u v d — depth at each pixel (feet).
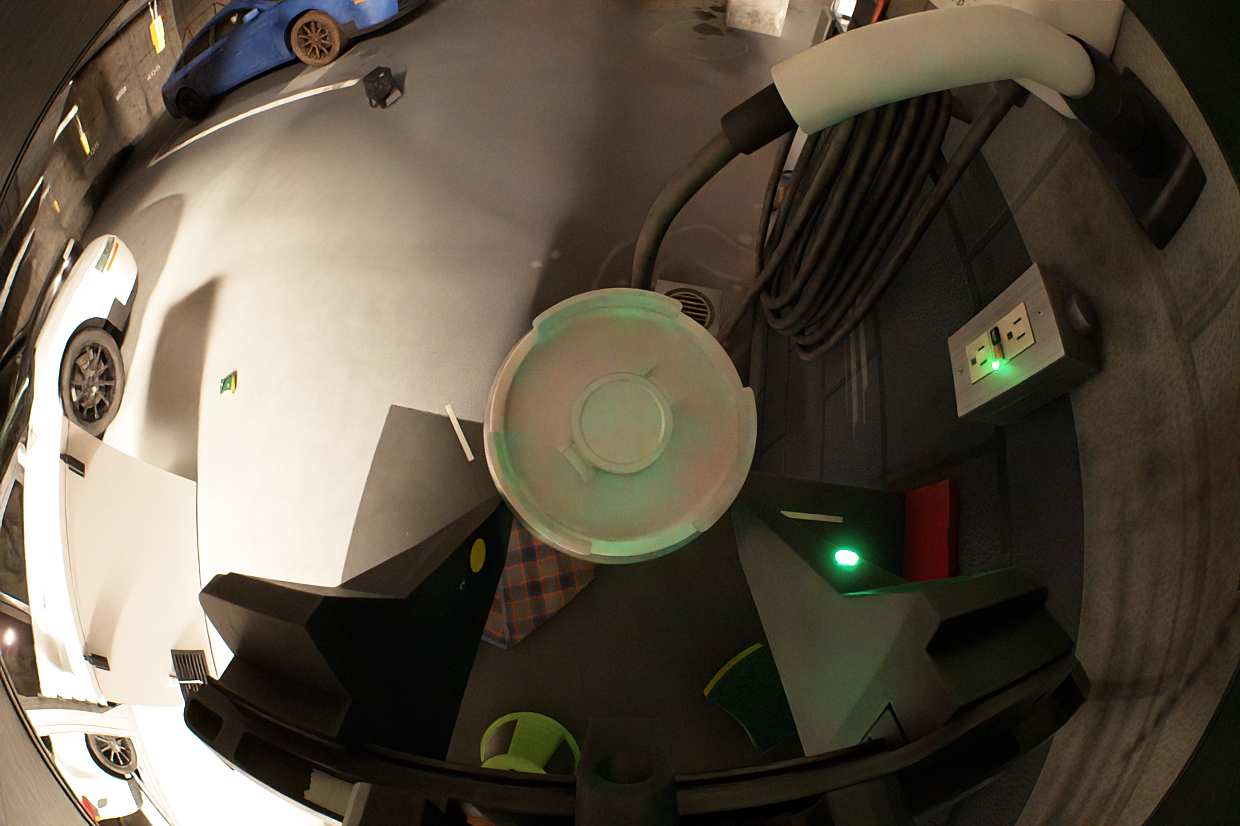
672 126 6.360
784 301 1.918
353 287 5.075
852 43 0.453
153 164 8.061
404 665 0.206
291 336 4.795
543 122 6.373
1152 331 0.426
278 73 8.763
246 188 6.149
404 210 5.597
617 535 0.313
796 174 1.977
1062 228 0.713
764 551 0.326
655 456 0.302
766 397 3.801
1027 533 0.779
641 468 0.301
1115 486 0.518
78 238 7.674
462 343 4.767
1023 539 0.788
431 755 0.216
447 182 5.806
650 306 0.317
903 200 1.286
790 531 0.309
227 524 3.828
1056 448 0.733
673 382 0.332
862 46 0.444
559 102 6.626
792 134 1.788
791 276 2.559
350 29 7.348
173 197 6.537
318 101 7.301
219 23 5.152
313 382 4.553
